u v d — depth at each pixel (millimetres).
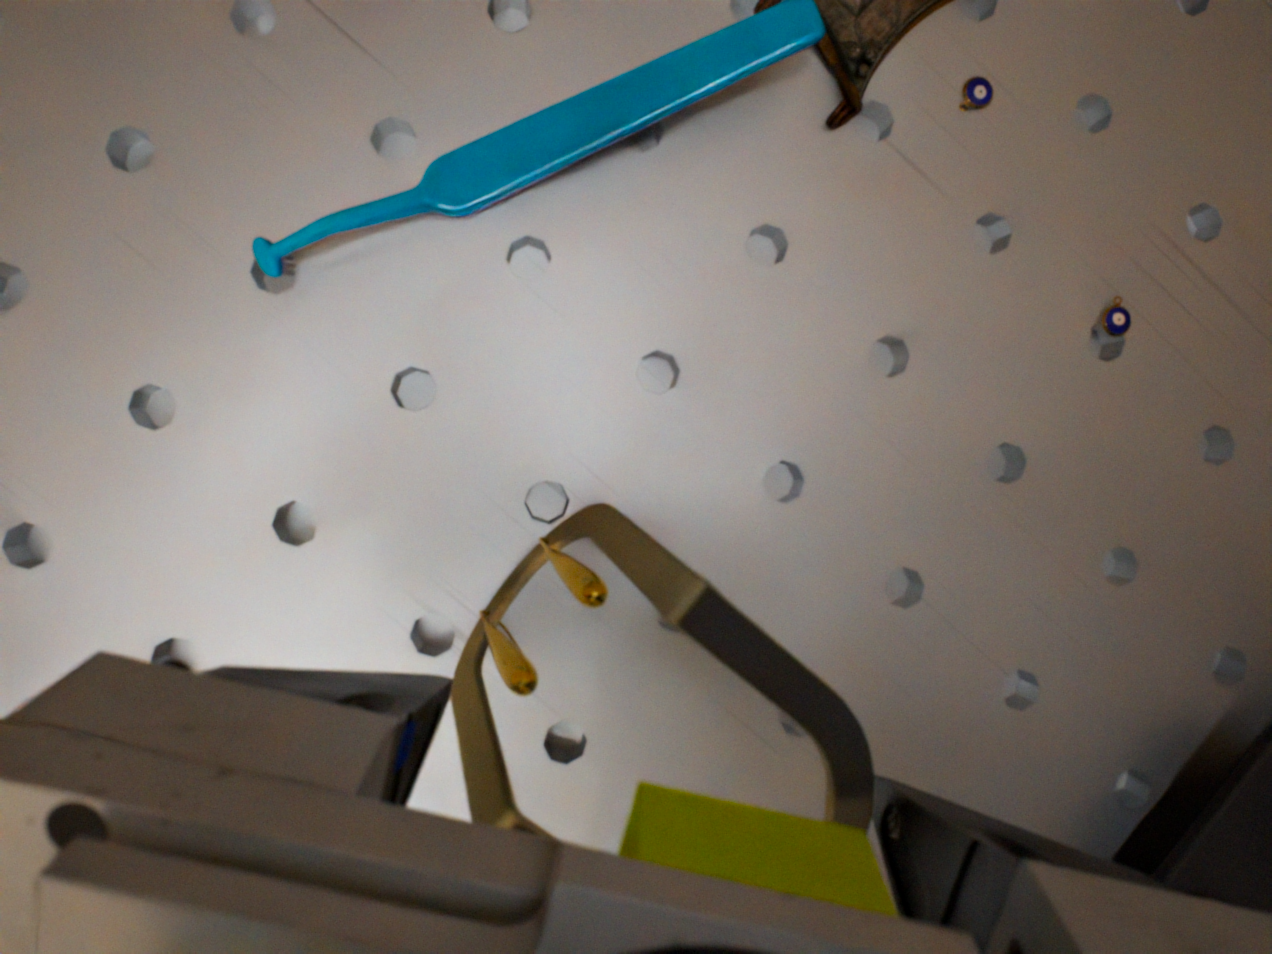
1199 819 267
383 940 89
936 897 155
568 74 264
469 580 263
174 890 88
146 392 259
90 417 250
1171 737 290
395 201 248
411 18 259
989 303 280
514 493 264
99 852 91
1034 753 285
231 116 253
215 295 254
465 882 98
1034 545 284
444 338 261
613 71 266
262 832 98
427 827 105
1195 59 287
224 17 253
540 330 264
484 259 262
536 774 267
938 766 281
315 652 259
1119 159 285
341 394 258
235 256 254
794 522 274
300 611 258
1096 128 291
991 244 293
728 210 270
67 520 250
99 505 251
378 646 261
